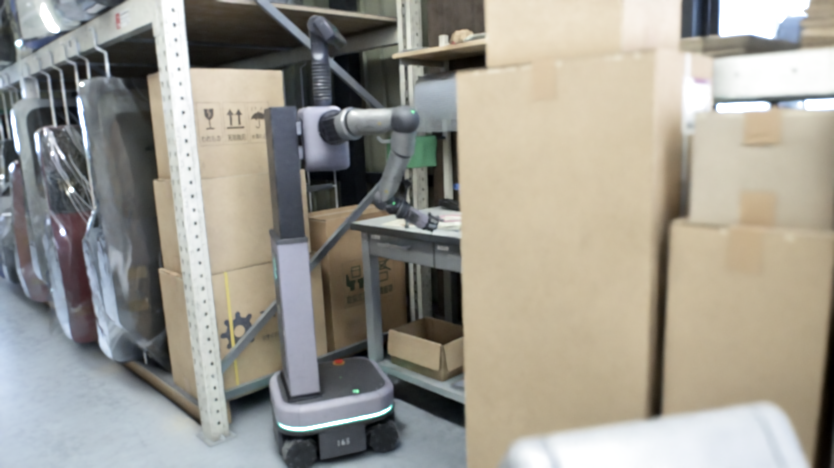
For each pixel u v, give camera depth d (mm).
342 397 2109
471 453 1370
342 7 3270
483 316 1275
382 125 1796
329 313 2812
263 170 2459
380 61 3322
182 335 2412
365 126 1839
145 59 3771
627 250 1018
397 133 1774
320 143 2023
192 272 2166
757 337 903
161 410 2590
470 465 1378
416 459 2137
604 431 655
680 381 1008
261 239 2491
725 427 662
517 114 1129
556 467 624
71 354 3306
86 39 2600
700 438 652
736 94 1120
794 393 874
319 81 2037
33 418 2544
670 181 1022
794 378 871
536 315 1176
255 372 2526
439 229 2246
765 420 672
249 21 2668
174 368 2545
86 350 3362
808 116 822
